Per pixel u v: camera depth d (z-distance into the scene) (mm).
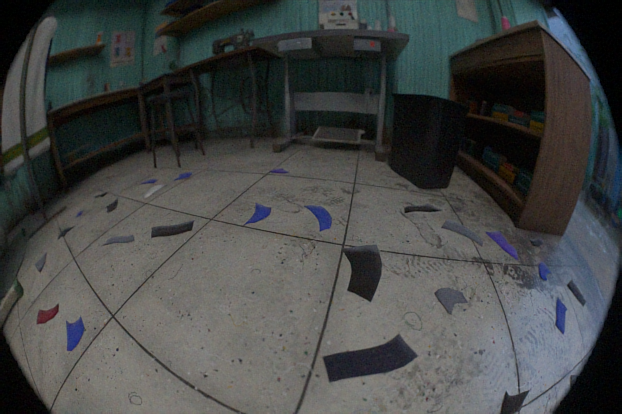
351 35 775
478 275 336
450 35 862
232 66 1292
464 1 589
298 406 176
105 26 820
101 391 100
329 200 673
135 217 585
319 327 290
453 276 351
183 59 1594
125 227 527
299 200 676
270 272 399
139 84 1633
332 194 713
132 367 174
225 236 504
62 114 687
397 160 892
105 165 1590
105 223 543
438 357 208
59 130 885
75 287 266
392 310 306
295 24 1214
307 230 527
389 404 163
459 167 1075
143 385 155
